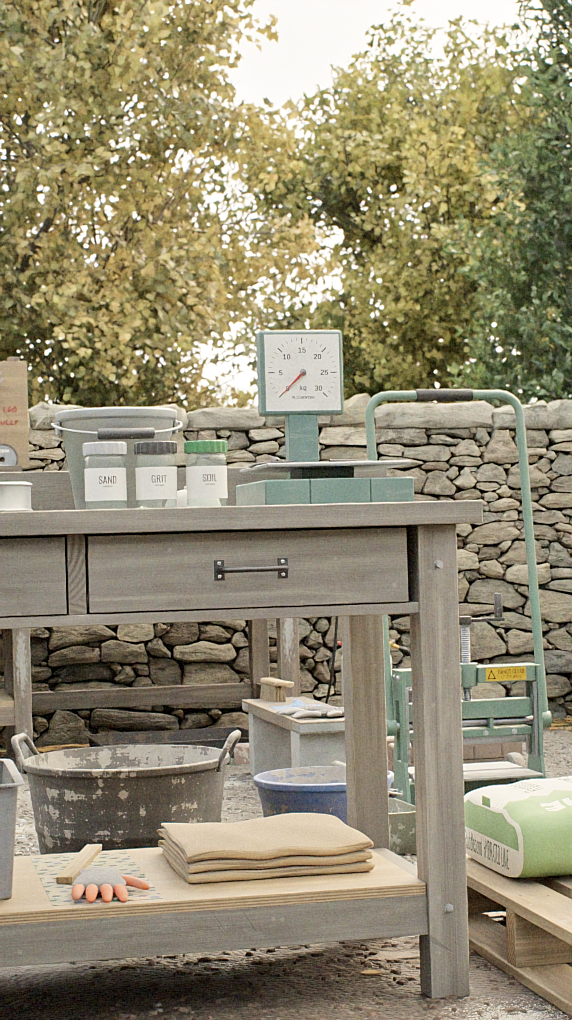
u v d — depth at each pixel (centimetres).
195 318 3141.1
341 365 353.4
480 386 2786.0
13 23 2928.5
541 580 772.5
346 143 3782.5
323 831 326.3
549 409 781.7
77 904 298.0
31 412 743.5
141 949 297.3
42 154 2957.6
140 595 298.4
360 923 305.4
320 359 352.3
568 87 2733.9
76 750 414.5
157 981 322.7
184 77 3051.5
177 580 299.8
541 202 2817.7
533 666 504.6
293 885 309.3
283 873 316.0
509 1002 303.1
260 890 305.7
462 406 773.8
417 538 308.8
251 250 3826.3
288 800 389.7
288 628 658.5
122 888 301.2
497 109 3907.9
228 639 746.7
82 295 3255.8
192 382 3206.7
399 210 3635.9
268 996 312.1
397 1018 295.2
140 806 375.8
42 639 730.5
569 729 721.9
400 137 3931.8
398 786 500.2
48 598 295.2
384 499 325.9
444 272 3666.6
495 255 2890.1
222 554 301.6
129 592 298.1
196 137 3089.6
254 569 298.2
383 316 3806.7
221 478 314.6
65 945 294.7
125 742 691.0
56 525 292.3
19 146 3220.6
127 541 298.2
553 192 2852.4
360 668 356.1
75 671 728.0
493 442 774.2
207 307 3128.4
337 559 305.8
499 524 770.6
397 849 447.6
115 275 3381.4
